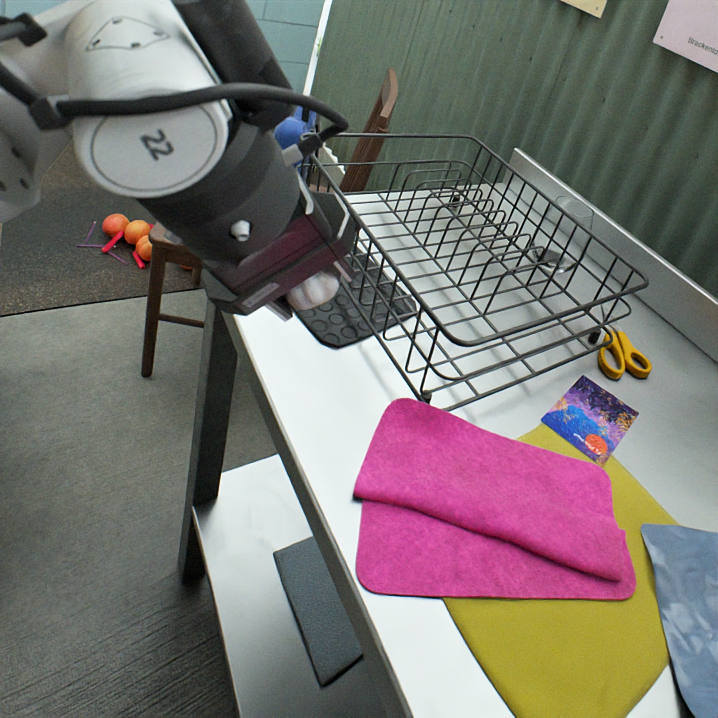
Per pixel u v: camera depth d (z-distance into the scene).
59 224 1.631
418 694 0.313
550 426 0.566
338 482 0.429
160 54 0.236
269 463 0.975
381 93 1.531
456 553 0.403
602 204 1.427
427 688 0.318
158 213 0.285
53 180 1.805
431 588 0.372
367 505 0.417
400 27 2.155
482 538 0.422
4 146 0.251
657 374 0.708
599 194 1.428
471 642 0.348
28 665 0.763
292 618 0.757
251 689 0.670
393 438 0.487
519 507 0.450
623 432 0.590
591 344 0.727
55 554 0.895
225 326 0.744
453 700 0.316
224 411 0.809
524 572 0.405
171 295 1.558
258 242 0.326
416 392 0.524
